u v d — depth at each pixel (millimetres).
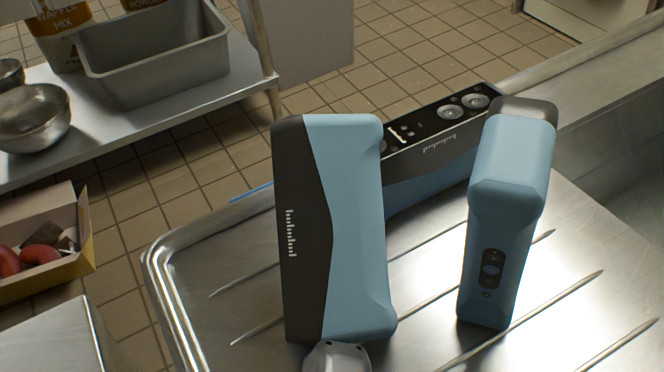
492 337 480
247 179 1958
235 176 1975
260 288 544
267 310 526
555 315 493
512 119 376
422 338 489
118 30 2019
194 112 1876
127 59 2090
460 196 604
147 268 554
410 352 481
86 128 1850
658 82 721
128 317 1596
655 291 500
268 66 1924
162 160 2077
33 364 509
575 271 523
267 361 488
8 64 2076
